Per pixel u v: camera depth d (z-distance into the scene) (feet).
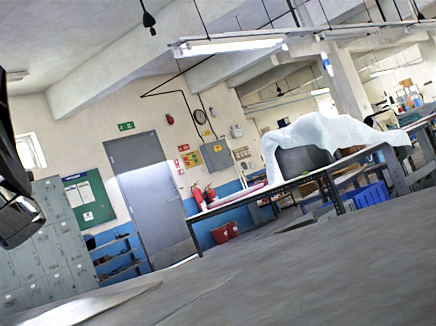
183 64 35.416
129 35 25.409
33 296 23.866
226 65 35.298
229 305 1.628
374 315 1.047
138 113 33.476
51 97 29.053
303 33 18.412
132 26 24.784
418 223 1.723
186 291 2.177
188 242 33.119
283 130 13.386
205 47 14.311
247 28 32.787
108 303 2.615
